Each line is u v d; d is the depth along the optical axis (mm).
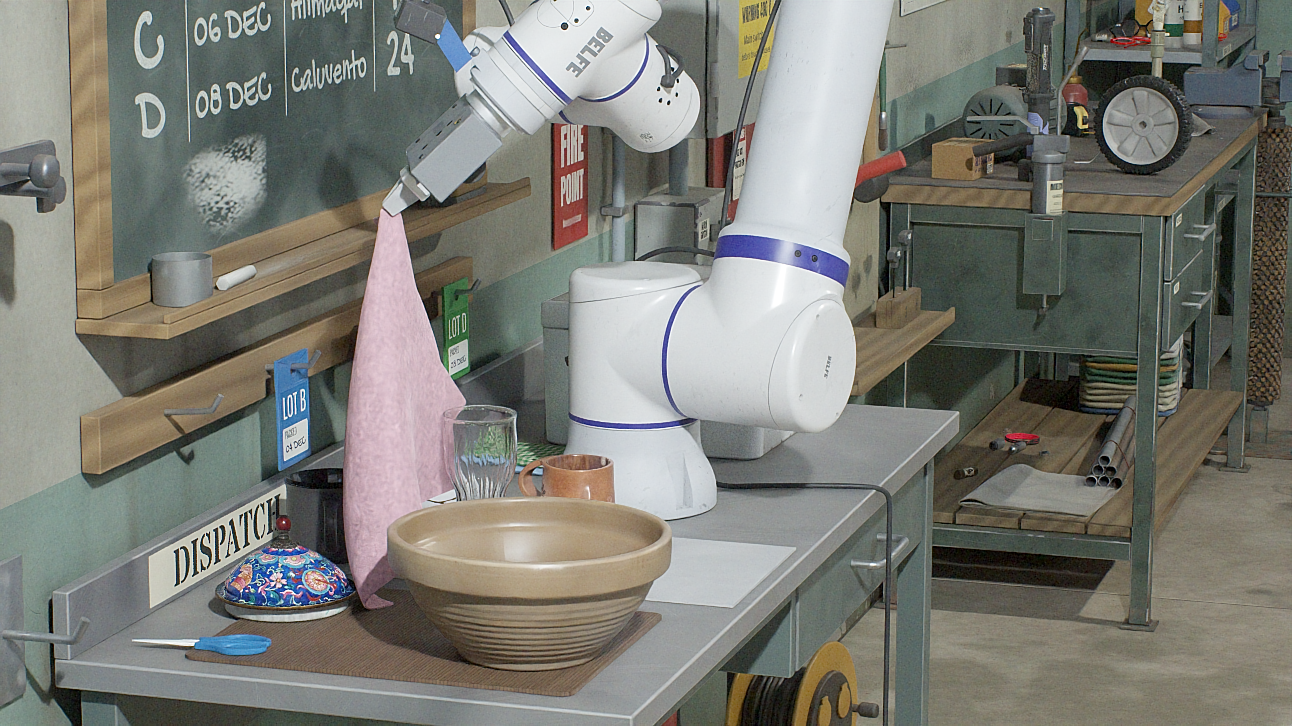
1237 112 7664
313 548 3576
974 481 7010
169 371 3474
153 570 3398
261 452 3721
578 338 3817
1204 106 7689
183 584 3470
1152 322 6479
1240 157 7585
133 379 3393
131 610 3355
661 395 3774
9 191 2924
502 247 4459
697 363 3725
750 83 3869
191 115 3435
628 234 5006
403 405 3392
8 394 3134
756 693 5295
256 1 3575
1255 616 6704
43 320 3193
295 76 3690
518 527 3354
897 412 4429
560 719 3079
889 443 4236
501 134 3365
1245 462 8123
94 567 3334
